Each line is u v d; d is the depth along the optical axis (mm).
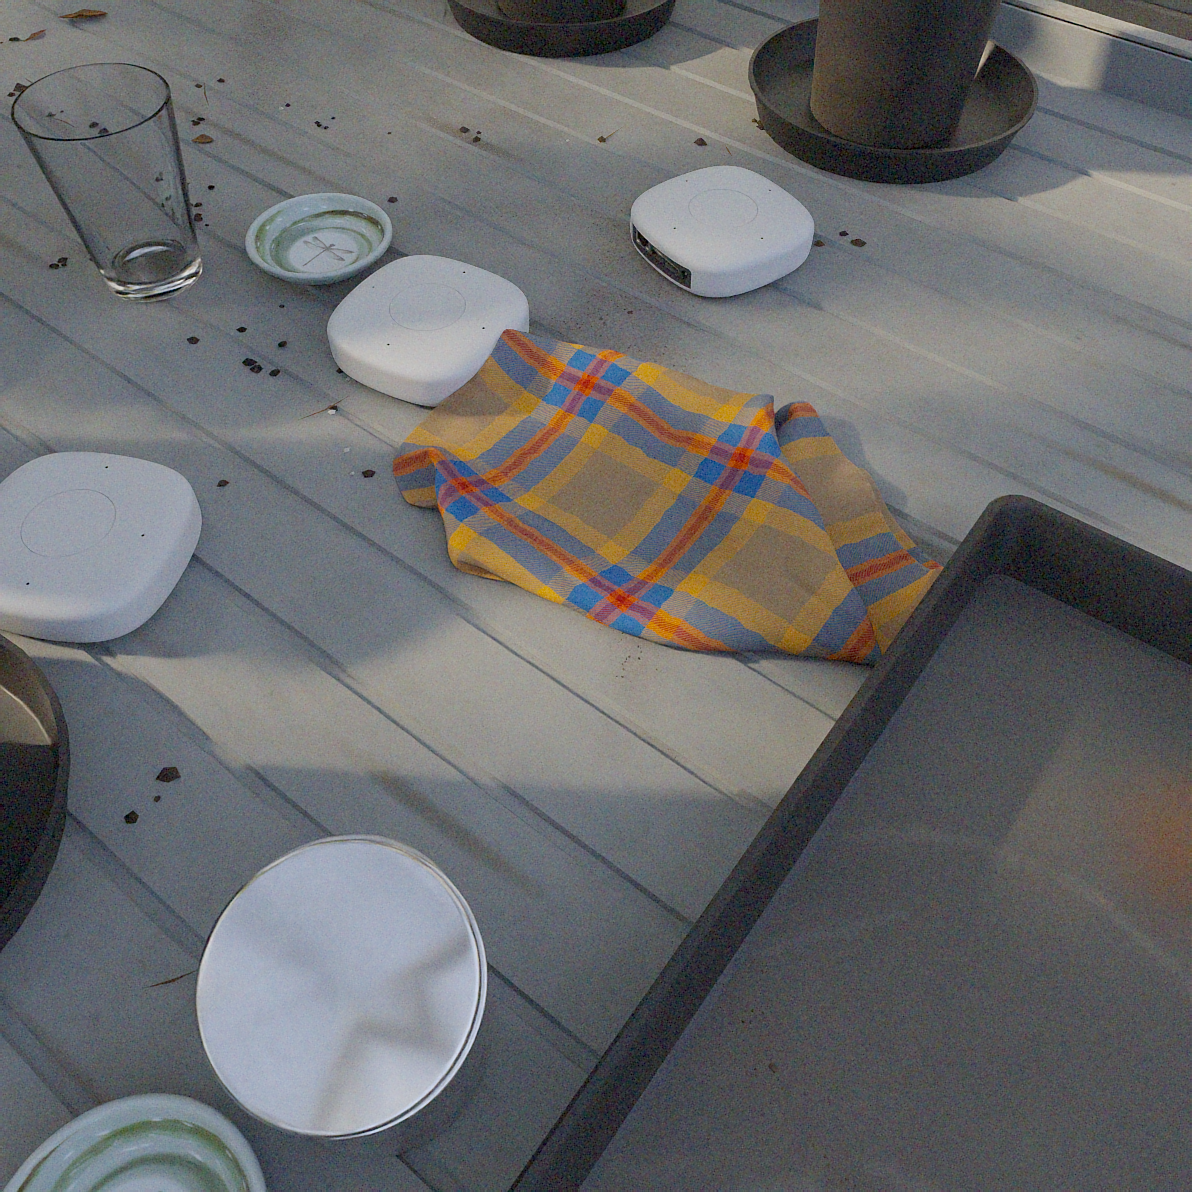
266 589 564
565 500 599
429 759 503
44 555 536
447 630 549
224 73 899
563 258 745
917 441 634
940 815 482
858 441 634
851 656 528
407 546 583
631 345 686
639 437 616
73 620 520
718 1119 405
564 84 890
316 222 750
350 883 340
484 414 642
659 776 498
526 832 481
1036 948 446
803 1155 398
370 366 635
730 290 704
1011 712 515
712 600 535
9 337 689
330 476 615
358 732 512
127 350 682
